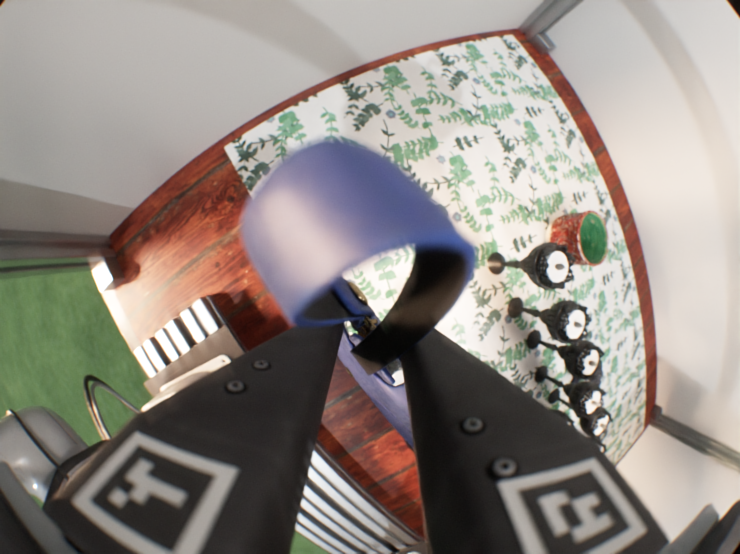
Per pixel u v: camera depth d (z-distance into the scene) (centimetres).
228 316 37.5
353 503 38.5
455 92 38.7
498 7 29.6
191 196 35.5
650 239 43.1
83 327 107.0
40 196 14.7
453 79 38.5
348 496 38.3
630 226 45.7
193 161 35.0
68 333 105.1
